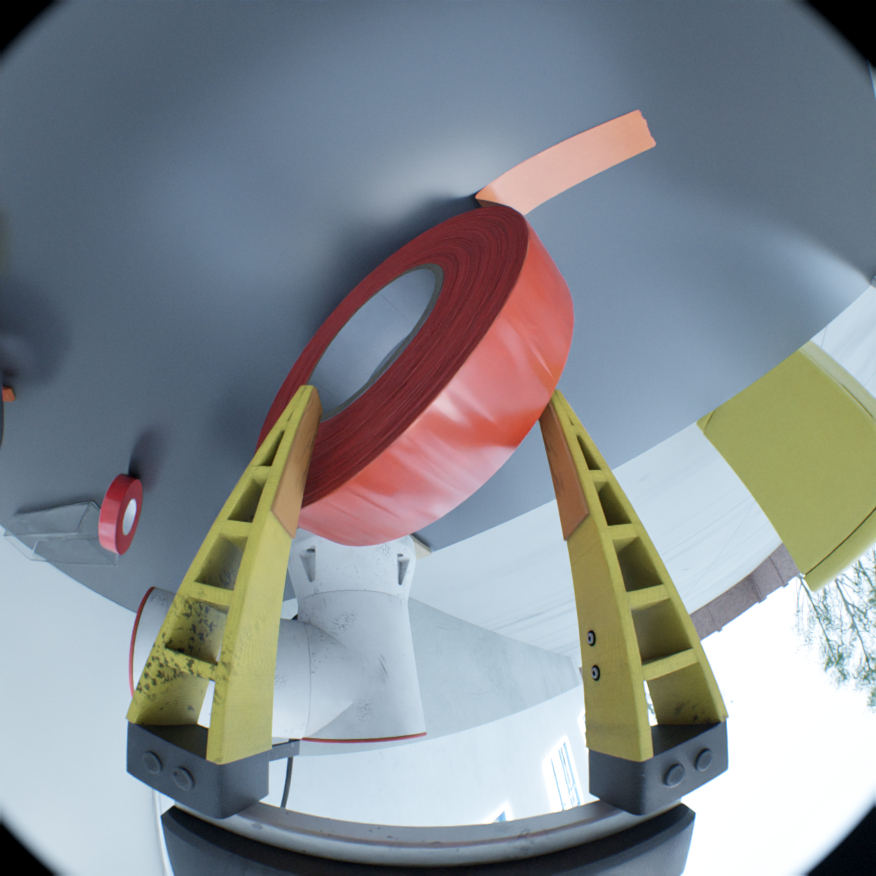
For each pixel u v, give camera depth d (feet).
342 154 0.435
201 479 0.894
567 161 0.475
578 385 0.874
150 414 0.706
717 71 0.231
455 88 0.368
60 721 0.595
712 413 4.983
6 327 0.367
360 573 0.962
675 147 0.425
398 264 0.523
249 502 0.224
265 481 0.230
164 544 1.111
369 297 0.532
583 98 0.374
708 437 5.150
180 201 0.410
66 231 0.328
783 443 3.290
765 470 3.730
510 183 0.508
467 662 9.310
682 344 0.819
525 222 0.288
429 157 0.463
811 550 2.614
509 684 11.427
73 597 1.275
